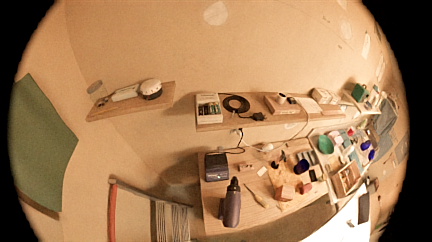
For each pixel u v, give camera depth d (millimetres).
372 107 353
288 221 1110
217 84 437
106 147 450
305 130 781
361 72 309
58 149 155
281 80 435
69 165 218
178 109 510
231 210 377
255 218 530
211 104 381
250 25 268
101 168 391
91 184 307
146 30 248
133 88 350
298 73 404
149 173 905
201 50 330
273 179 657
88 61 250
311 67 373
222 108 410
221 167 634
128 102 339
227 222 353
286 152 772
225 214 378
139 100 340
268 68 392
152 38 273
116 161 515
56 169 136
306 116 391
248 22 261
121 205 461
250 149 800
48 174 100
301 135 832
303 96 478
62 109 200
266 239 1011
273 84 451
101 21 166
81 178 262
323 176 559
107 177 419
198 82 422
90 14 123
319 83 439
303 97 473
